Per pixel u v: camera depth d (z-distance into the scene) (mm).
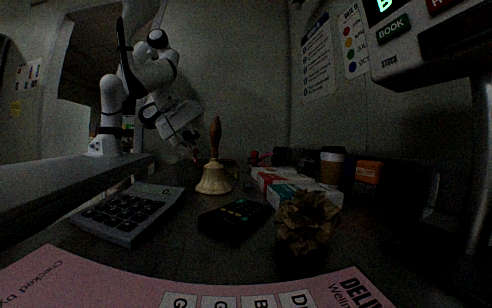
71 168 305
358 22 387
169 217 195
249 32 962
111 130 596
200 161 774
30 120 697
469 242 66
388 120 335
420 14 86
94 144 572
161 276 94
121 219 141
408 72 122
